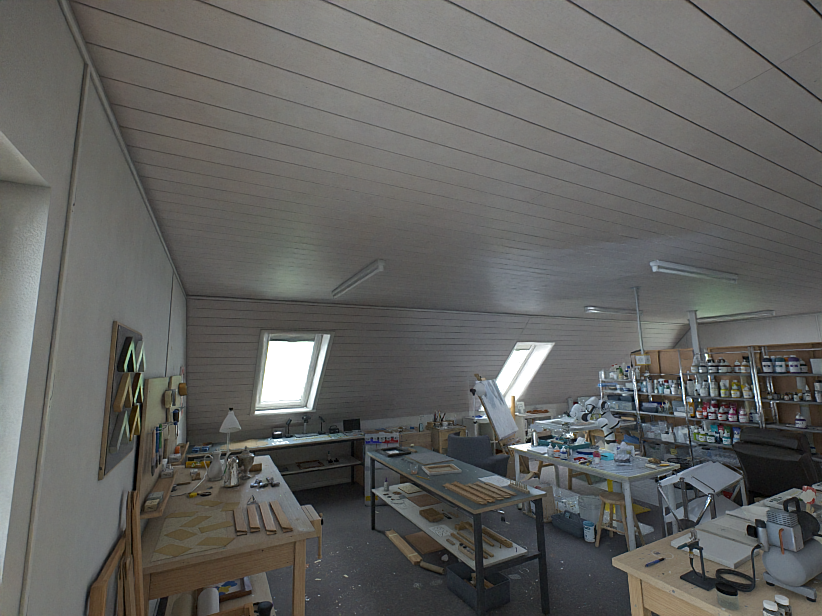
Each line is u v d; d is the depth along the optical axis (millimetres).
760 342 7031
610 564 3272
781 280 3758
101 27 851
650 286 3912
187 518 2154
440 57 955
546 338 6465
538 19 855
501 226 2127
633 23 871
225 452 4457
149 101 1087
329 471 5697
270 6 811
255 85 1034
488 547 2742
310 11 824
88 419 1057
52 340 795
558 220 2056
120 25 847
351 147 1335
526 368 7121
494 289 3887
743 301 5052
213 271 2947
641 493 5009
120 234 1281
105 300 1154
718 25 882
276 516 2132
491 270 3106
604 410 4618
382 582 3074
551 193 1729
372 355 5251
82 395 999
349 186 1620
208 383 4563
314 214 1905
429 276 3267
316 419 5638
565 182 1627
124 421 1307
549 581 3036
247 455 2932
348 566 3335
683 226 2190
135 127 1200
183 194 1663
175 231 2092
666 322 7547
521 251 2604
